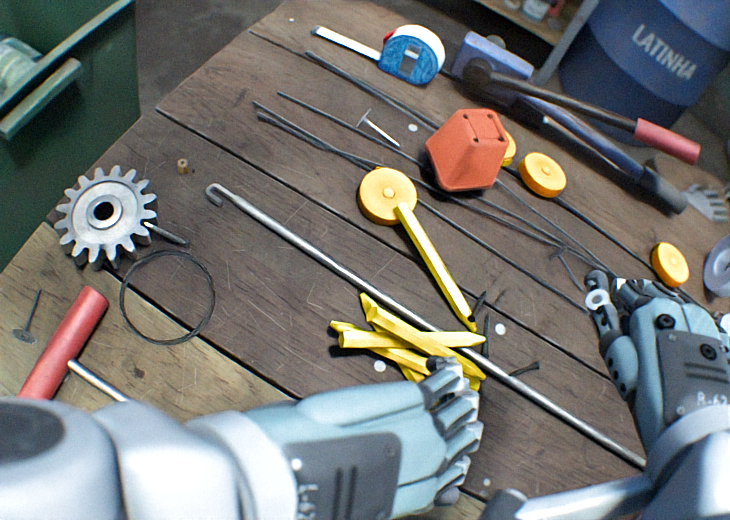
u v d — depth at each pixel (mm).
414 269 423
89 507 75
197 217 399
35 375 291
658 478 128
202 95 457
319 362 370
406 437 152
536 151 522
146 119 430
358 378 371
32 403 101
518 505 133
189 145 428
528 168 481
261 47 502
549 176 485
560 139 542
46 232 361
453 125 413
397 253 426
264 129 454
